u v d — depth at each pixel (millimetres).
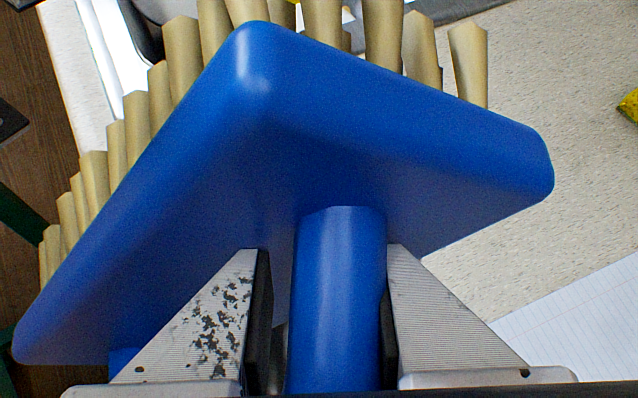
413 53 108
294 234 101
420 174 85
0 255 1411
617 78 574
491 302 466
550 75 573
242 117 68
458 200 96
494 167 90
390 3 98
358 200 92
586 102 559
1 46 1702
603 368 444
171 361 82
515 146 95
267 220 95
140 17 830
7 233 1438
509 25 601
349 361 87
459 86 113
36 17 1756
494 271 478
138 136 121
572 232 496
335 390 86
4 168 1519
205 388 75
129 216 95
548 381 75
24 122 164
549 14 610
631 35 601
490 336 85
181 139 79
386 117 77
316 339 88
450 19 598
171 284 121
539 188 98
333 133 73
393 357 85
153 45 811
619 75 576
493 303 465
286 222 97
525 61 580
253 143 72
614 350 451
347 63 77
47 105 1613
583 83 570
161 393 75
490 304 465
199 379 79
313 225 94
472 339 85
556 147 535
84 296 124
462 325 87
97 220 112
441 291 94
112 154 133
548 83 568
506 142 94
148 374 80
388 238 109
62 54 562
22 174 1513
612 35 600
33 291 1373
